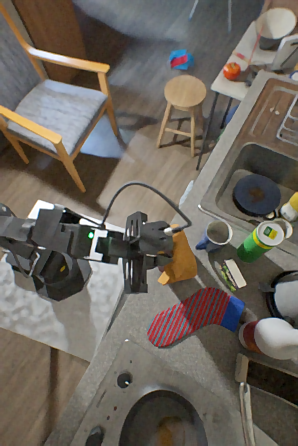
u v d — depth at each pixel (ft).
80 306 2.931
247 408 1.863
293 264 2.586
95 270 3.097
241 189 3.469
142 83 7.857
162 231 1.219
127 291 1.441
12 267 3.074
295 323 2.188
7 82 5.265
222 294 2.450
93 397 2.124
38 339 2.794
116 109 7.424
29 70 5.571
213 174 3.009
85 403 2.110
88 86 7.773
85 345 2.774
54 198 6.239
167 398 2.073
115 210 6.130
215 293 2.445
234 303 2.409
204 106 7.510
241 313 2.375
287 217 3.214
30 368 4.815
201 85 5.750
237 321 2.347
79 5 9.140
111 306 2.934
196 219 2.773
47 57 5.346
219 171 3.011
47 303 2.942
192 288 2.477
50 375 4.770
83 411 2.091
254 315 2.388
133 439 1.980
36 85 5.821
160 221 1.241
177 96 5.616
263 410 2.113
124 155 6.783
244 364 2.042
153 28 8.863
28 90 5.690
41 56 5.359
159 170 6.608
